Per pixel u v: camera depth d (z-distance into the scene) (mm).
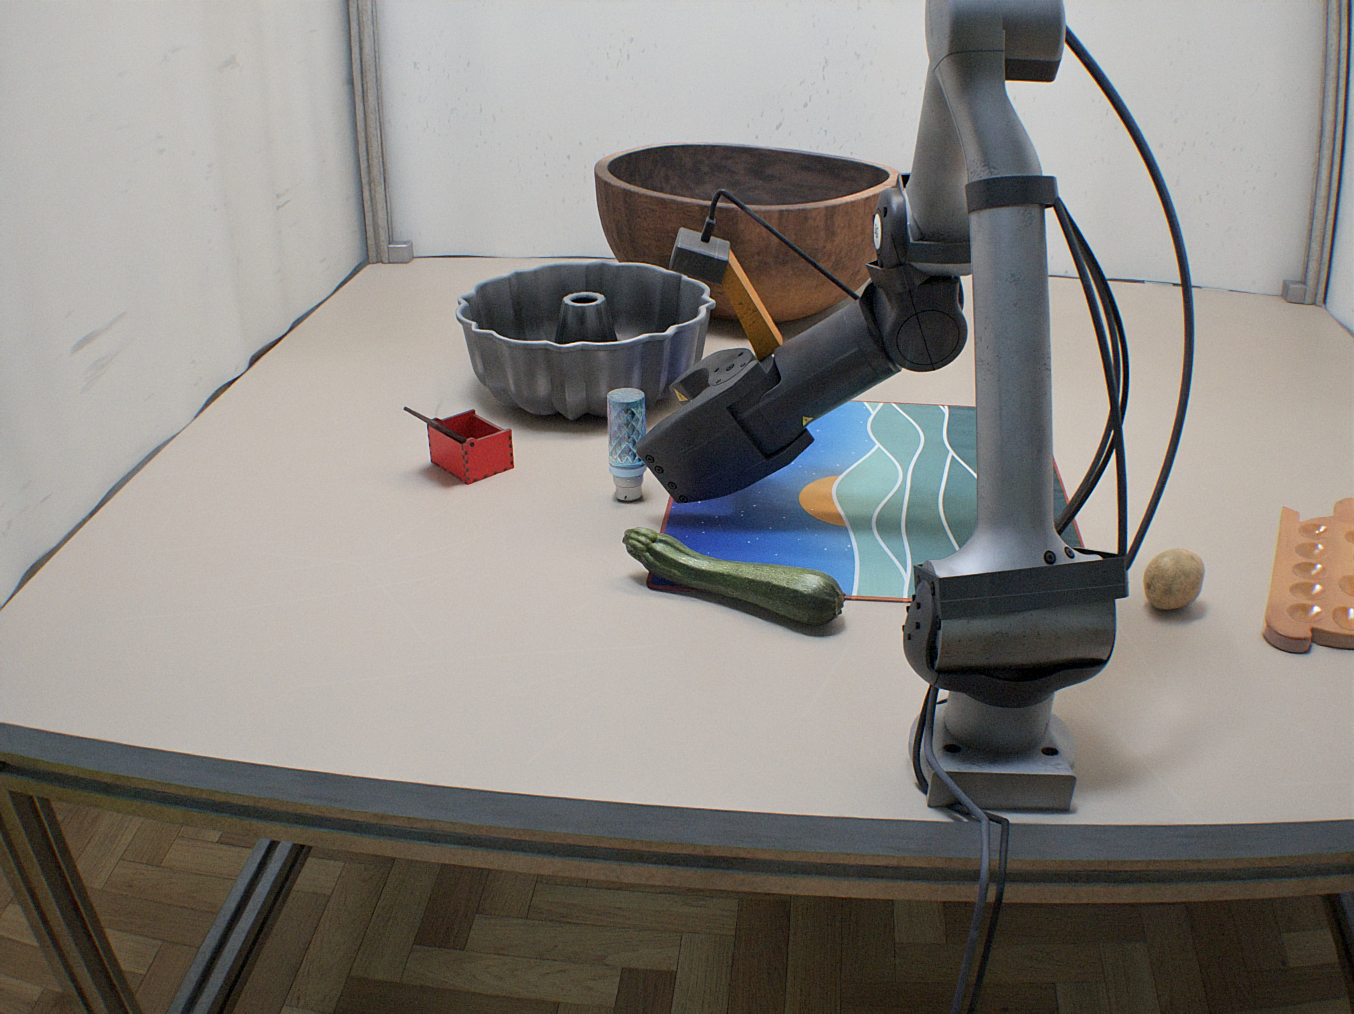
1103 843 688
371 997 1452
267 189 1386
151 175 1113
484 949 1533
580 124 1637
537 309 1347
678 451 976
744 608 905
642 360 1167
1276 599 865
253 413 1250
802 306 1389
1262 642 840
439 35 1602
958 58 659
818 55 1553
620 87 1599
